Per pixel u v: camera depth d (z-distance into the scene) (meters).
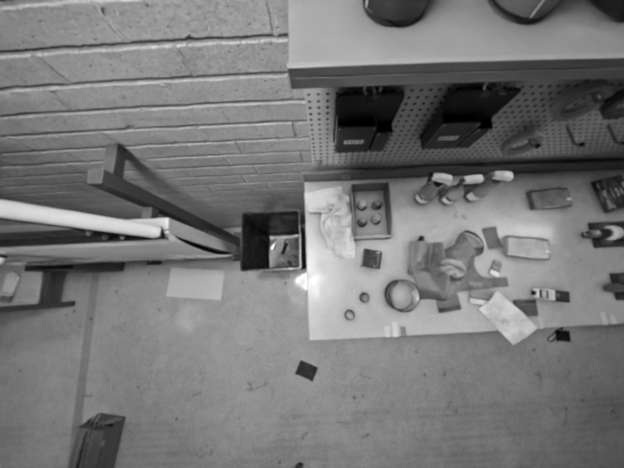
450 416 1.745
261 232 1.796
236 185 1.201
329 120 0.724
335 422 1.741
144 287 1.938
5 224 1.503
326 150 0.890
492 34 0.319
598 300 1.038
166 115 0.690
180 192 1.253
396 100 0.610
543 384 1.784
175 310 1.902
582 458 1.685
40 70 0.526
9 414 1.754
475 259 1.076
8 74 0.530
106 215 1.570
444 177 0.893
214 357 1.832
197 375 1.807
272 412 1.756
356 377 1.801
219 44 0.494
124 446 1.713
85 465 1.544
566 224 1.107
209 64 0.538
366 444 1.712
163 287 1.938
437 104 0.676
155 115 0.688
